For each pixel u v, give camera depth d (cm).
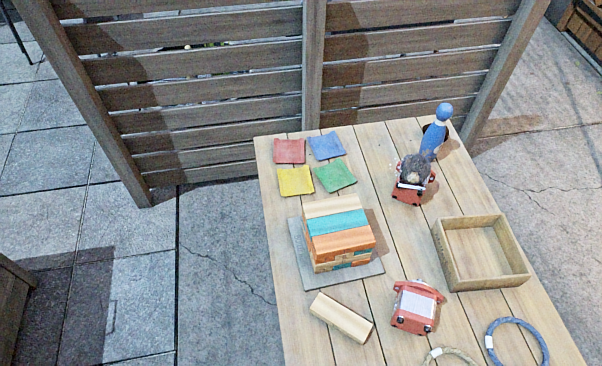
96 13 127.5
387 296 101.7
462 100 193.0
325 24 145.9
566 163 225.3
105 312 171.4
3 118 240.2
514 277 97.5
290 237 111.4
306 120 173.9
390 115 192.1
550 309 100.2
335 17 144.4
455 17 154.0
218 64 151.2
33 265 183.8
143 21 132.4
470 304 100.7
